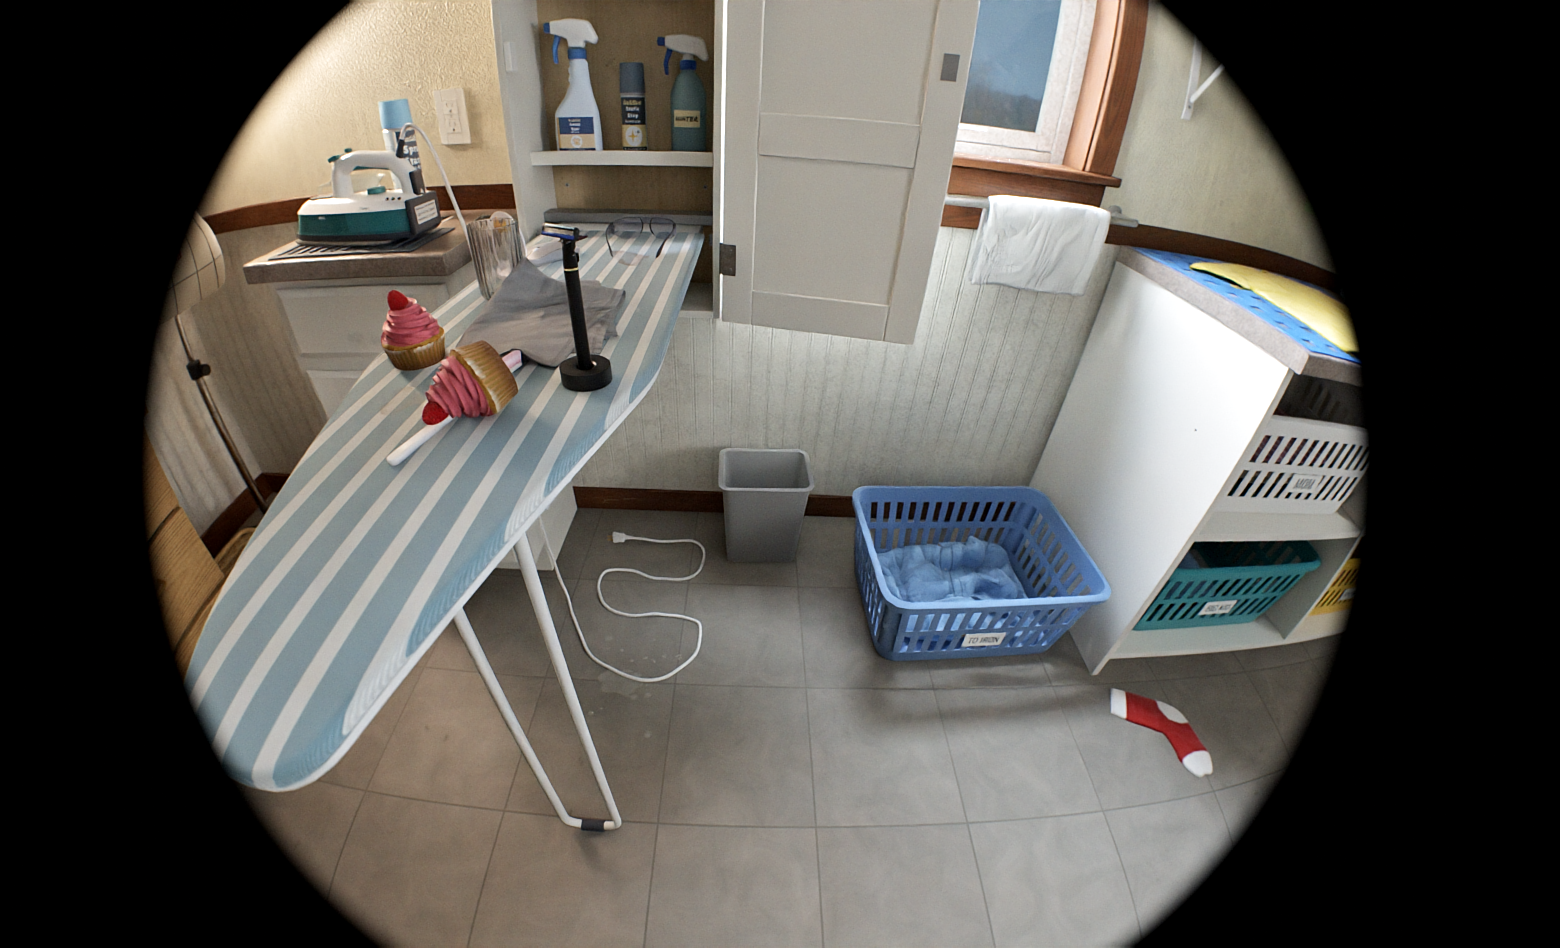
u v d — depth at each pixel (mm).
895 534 1653
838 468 1603
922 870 910
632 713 1150
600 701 1168
